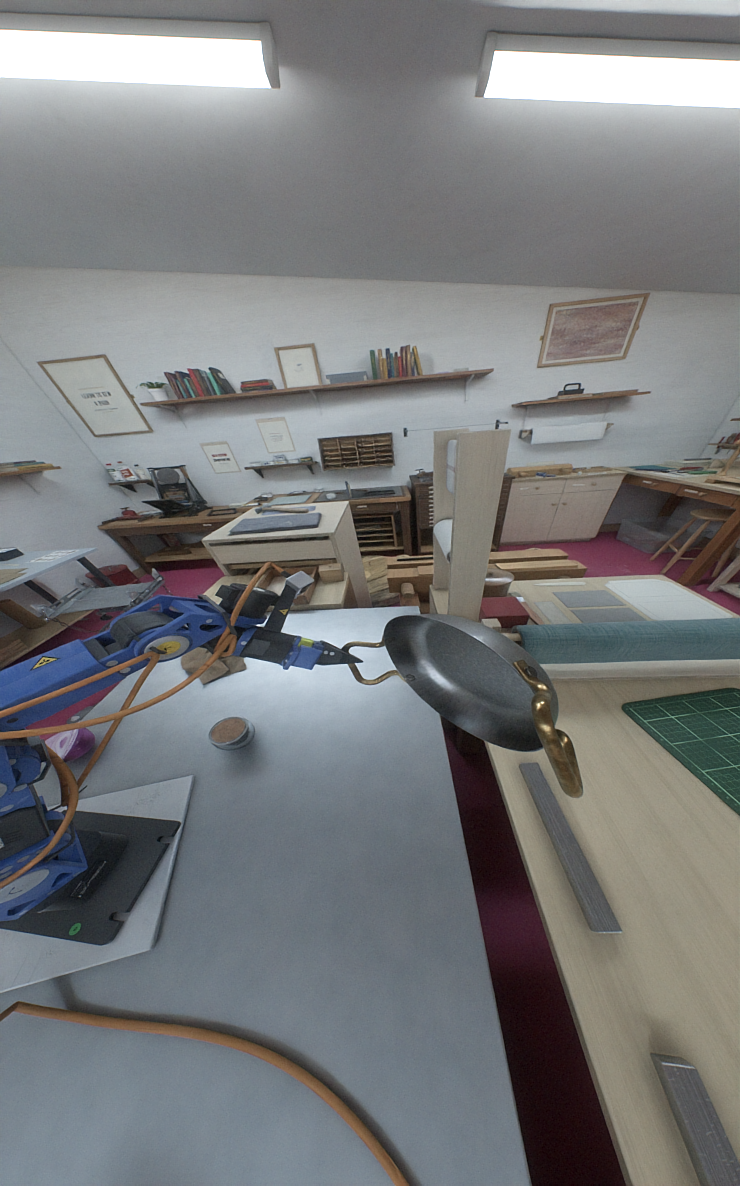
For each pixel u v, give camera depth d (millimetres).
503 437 449
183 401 2236
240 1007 291
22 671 267
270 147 1009
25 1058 275
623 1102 249
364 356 2172
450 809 426
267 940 329
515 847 918
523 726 313
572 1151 535
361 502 2423
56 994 307
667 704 572
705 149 961
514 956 733
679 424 2452
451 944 316
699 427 2465
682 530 2254
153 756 535
